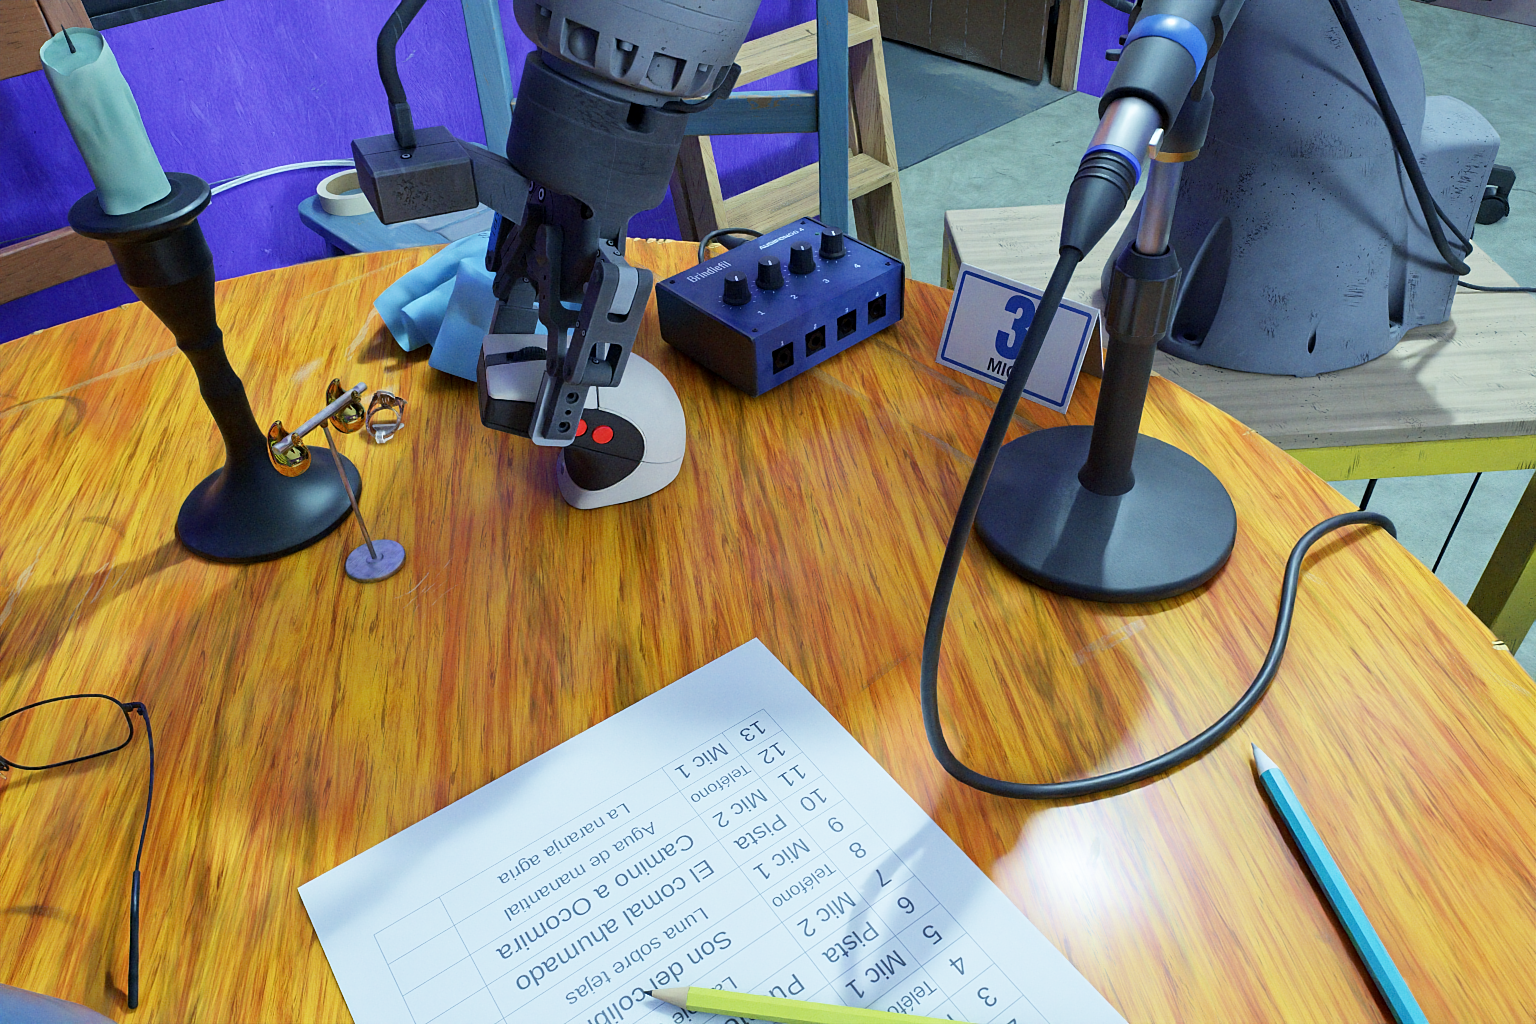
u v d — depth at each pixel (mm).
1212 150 825
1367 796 452
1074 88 2961
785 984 403
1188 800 454
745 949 413
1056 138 2737
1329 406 834
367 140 487
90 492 633
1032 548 548
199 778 482
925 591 548
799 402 671
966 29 3054
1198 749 467
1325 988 395
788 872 436
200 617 555
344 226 1534
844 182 1308
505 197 502
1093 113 2842
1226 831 443
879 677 509
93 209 491
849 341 702
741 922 421
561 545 584
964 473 615
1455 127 836
